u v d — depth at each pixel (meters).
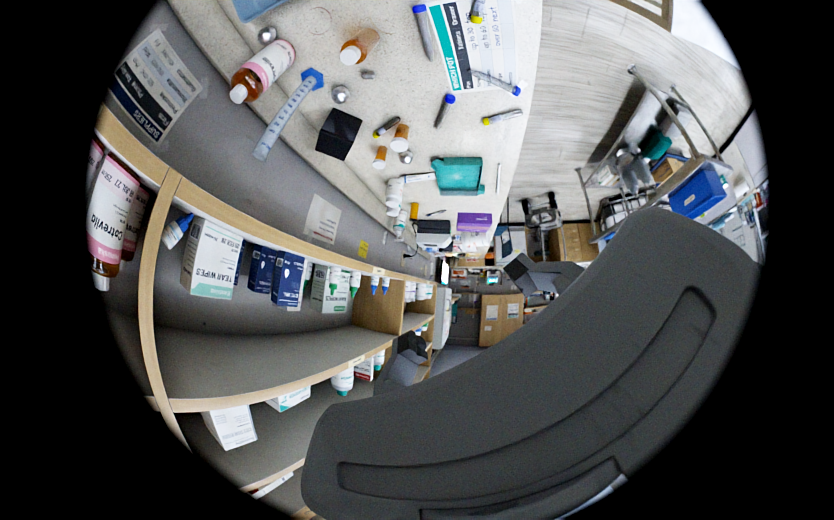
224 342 0.159
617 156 1.108
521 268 0.090
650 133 0.802
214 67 0.155
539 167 1.944
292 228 0.445
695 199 0.333
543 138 1.539
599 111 1.081
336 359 0.302
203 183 0.199
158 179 0.051
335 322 0.559
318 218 0.549
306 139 0.462
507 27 0.220
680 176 0.420
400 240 0.956
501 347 0.053
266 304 0.319
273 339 0.282
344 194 0.669
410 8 0.208
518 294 3.176
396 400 0.052
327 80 0.344
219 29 0.109
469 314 3.506
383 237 1.011
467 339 3.261
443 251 1.522
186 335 0.091
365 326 0.634
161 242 0.099
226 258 0.182
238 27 0.148
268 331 0.300
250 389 0.096
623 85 0.770
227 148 0.247
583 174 1.903
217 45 0.128
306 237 0.495
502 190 0.747
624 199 1.517
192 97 0.133
